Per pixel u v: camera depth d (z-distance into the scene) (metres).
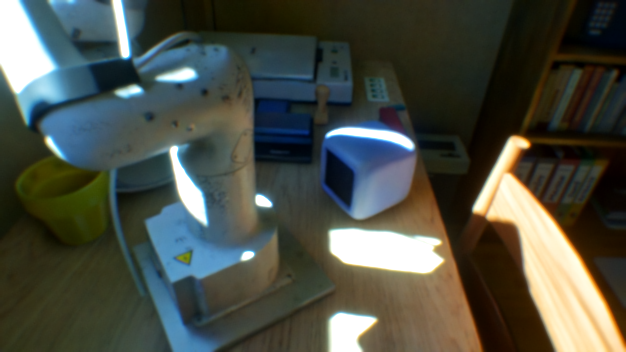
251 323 0.447
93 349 0.425
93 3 0.446
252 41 1.015
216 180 0.382
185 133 0.330
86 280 0.496
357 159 0.541
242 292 0.452
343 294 0.495
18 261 0.515
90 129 0.279
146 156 0.322
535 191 1.498
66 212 0.487
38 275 0.498
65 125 0.275
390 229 0.590
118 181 0.637
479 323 0.602
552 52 1.174
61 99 0.267
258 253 0.436
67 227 0.511
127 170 0.665
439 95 1.666
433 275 0.524
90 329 0.443
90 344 0.429
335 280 0.512
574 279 0.419
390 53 1.568
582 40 1.237
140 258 0.515
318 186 0.665
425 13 1.475
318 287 0.490
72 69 0.273
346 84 0.862
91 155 0.289
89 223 0.526
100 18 0.458
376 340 0.448
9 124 0.574
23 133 0.603
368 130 0.595
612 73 1.269
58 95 0.267
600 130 1.390
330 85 0.863
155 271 0.499
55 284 0.489
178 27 1.232
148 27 1.020
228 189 0.393
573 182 1.466
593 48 1.240
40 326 0.443
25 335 0.434
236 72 0.348
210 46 0.347
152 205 0.611
